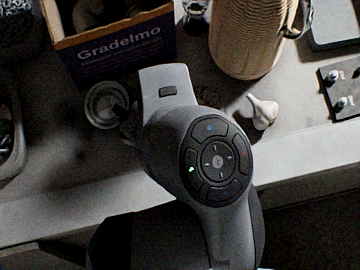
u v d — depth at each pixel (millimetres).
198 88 895
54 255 932
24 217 838
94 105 893
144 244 393
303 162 856
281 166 854
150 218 413
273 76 912
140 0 922
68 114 899
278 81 909
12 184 862
